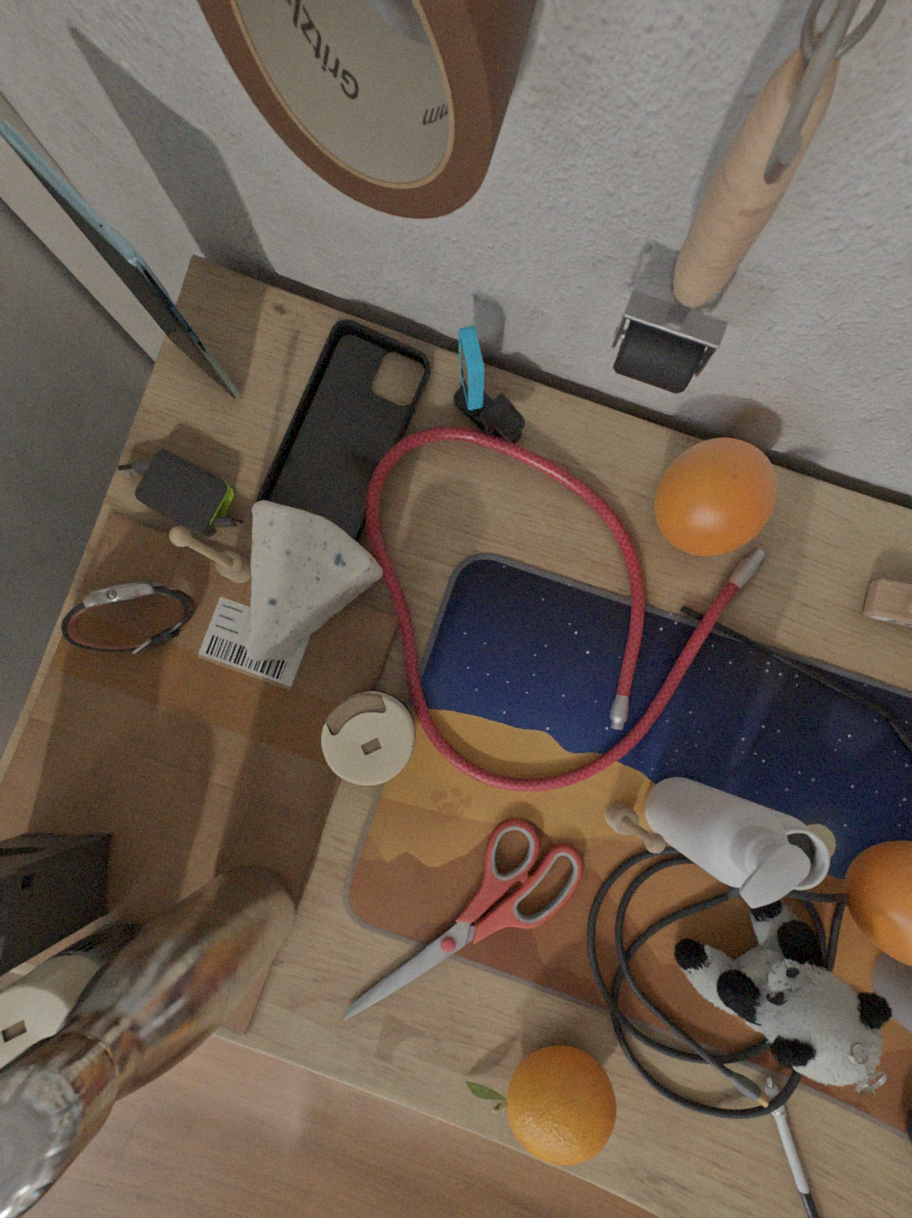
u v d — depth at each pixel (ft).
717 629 1.723
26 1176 0.844
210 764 1.710
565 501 1.747
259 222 1.618
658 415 1.810
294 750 1.711
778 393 1.538
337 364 1.750
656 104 1.019
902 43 0.918
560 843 1.712
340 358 1.751
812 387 1.479
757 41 0.935
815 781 1.717
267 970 1.693
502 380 1.758
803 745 1.720
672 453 1.751
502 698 1.726
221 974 1.206
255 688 1.717
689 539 1.558
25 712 1.731
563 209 1.236
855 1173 1.690
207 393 1.758
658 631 1.731
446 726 1.723
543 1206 4.438
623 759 1.720
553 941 1.704
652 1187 1.688
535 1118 1.494
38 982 1.351
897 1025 1.697
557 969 1.702
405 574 1.741
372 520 1.687
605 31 0.971
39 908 1.431
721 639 1.730
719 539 1.530
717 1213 1.687
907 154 1.003
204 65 1.295
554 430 1.754
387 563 1.700
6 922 1.341
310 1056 1.700
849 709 1.723
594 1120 1.490
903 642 1.733
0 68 1.604
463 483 1.749
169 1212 4.444
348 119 0.966
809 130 0.794
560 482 1.725
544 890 1.708
